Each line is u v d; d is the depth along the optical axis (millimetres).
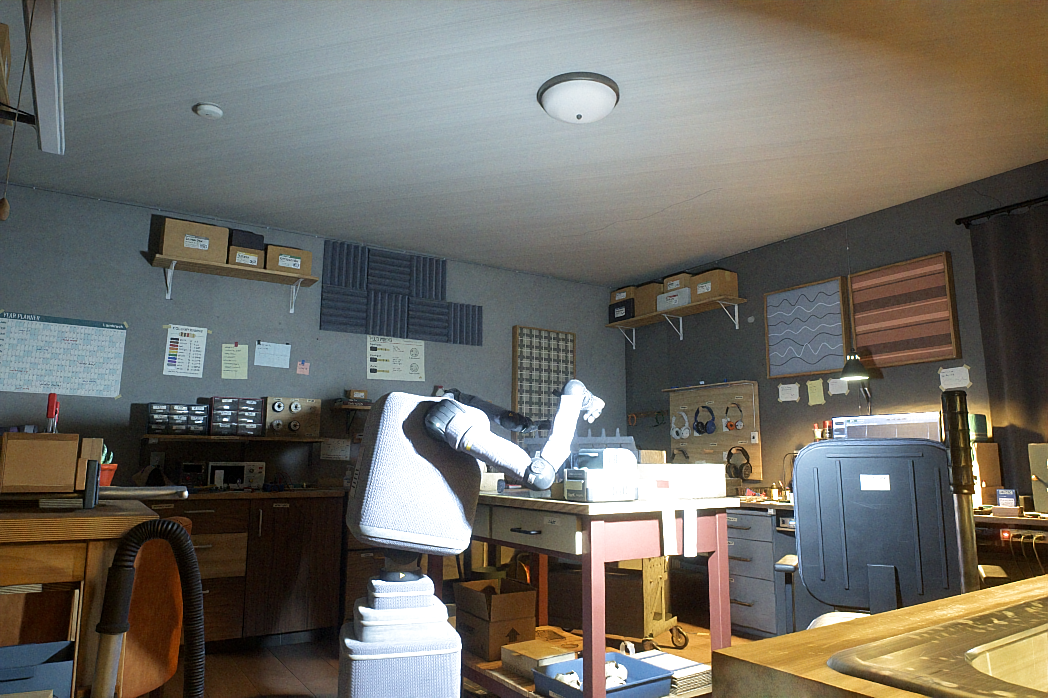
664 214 4215
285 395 4351
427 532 1993
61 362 3718
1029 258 3384
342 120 3050
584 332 5737
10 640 2250
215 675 3107
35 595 2279
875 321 4008
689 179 3686
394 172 3608
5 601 2261
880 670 306
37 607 2275
